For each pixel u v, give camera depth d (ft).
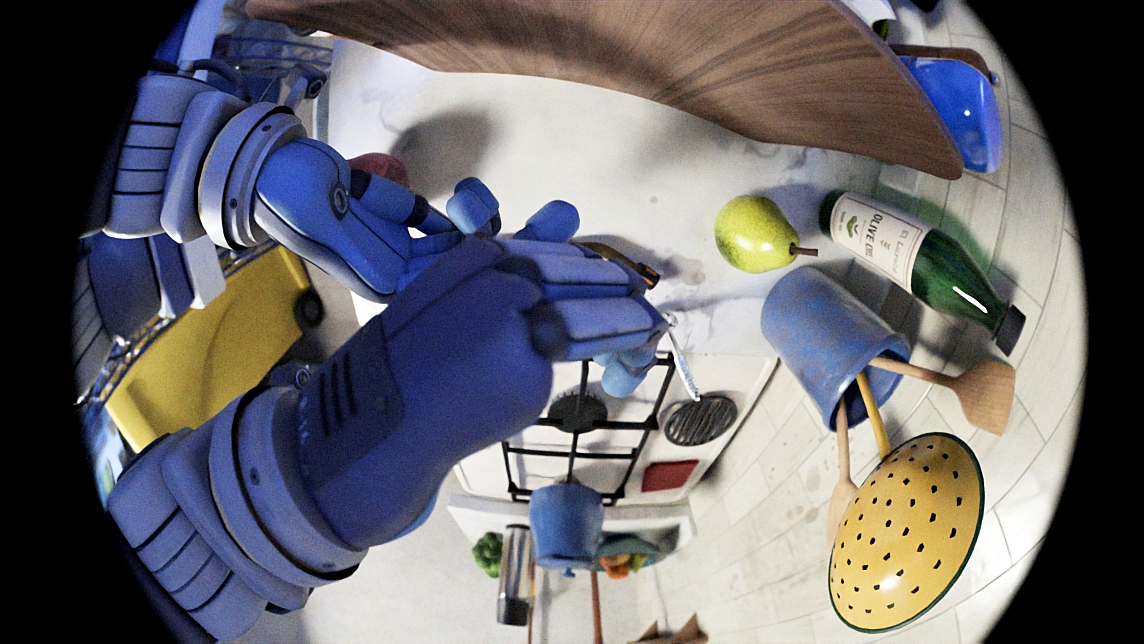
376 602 2.119
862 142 0.257
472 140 0.664
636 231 0.821
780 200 0.740
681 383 1.364
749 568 1.194
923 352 0.524
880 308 0.728
